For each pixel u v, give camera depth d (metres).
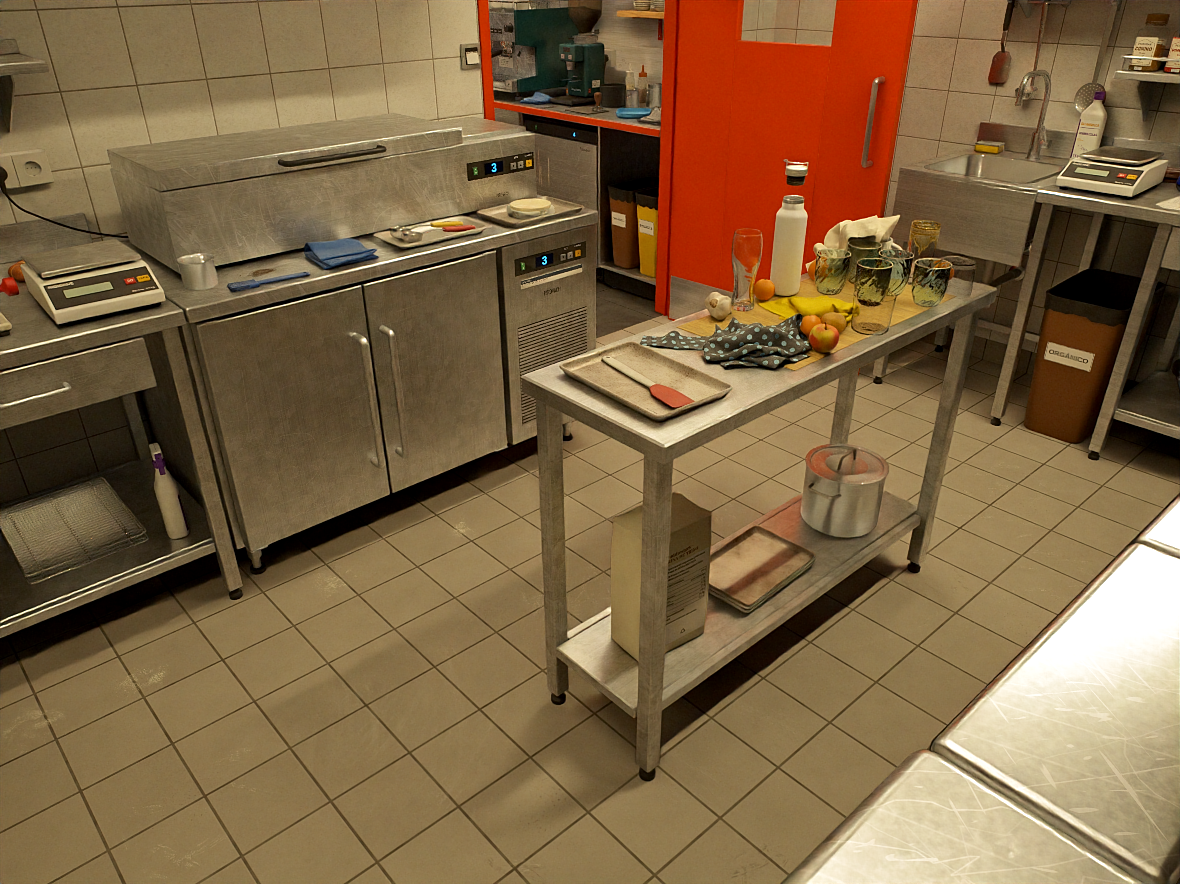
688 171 4.027
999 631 2.392
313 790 1.957
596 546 2.753
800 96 3.514
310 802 1.930
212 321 2.184
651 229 4.482
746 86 3.666
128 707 2.181
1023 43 3.428
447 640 2.381
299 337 2.358
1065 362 3.188
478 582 2.601
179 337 2.161
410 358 2.623
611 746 2.057
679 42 3.817
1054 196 2.965
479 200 2.849
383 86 3.015
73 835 1.865
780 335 1.826
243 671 2.286
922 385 3.752
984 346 3.952
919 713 2.137
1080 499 2.962
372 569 2.662
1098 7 3.205
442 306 2.632
